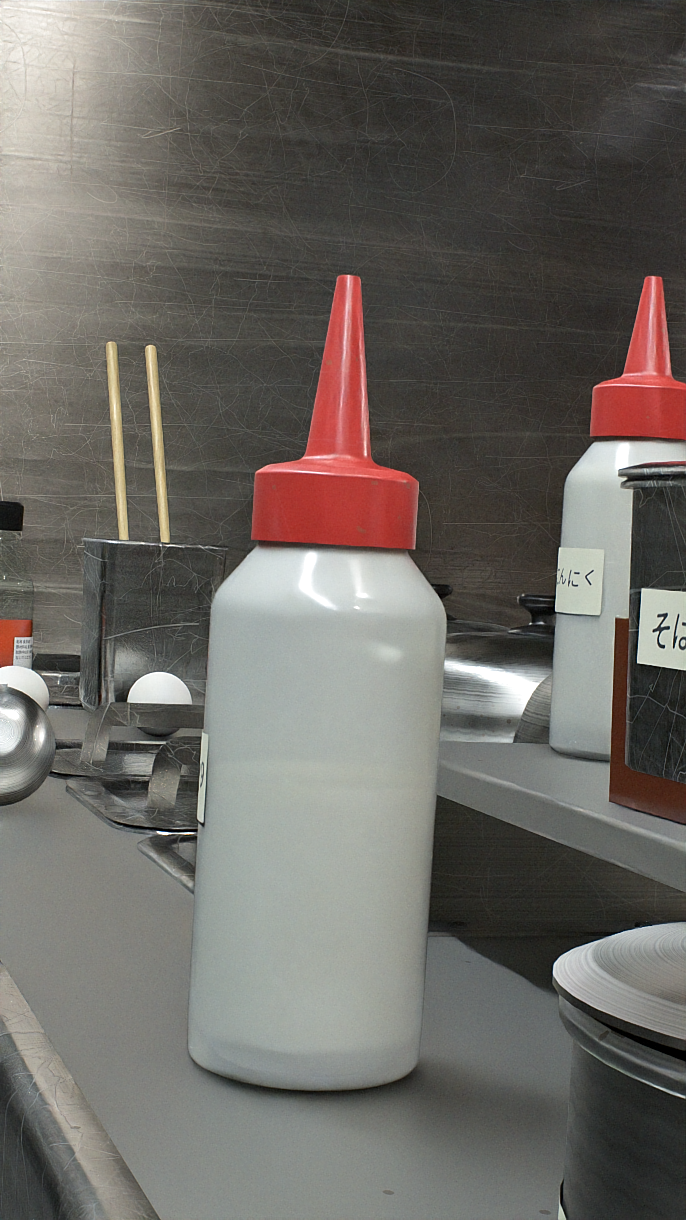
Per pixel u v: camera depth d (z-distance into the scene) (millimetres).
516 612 2046
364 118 1968
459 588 2025
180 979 580
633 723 521
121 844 829
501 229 2020
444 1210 389
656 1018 214
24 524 1883
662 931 258
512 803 564
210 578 1368
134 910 684
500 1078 491
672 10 2067
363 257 1975
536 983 604
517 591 2045
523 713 1196
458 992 585
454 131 1998
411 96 1982
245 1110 450
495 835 694
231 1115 445
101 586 1353
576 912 706
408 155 1984
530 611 1419
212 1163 410
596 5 2040
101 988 563
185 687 1288
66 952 608
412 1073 491
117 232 1897
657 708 510
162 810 937
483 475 2027
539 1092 480
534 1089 482
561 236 2041
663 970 230
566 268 2044
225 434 1940
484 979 605
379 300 1983
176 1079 472
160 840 827
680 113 2076
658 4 2061
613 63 2049
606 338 2062
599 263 2055
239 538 1950
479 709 1323
